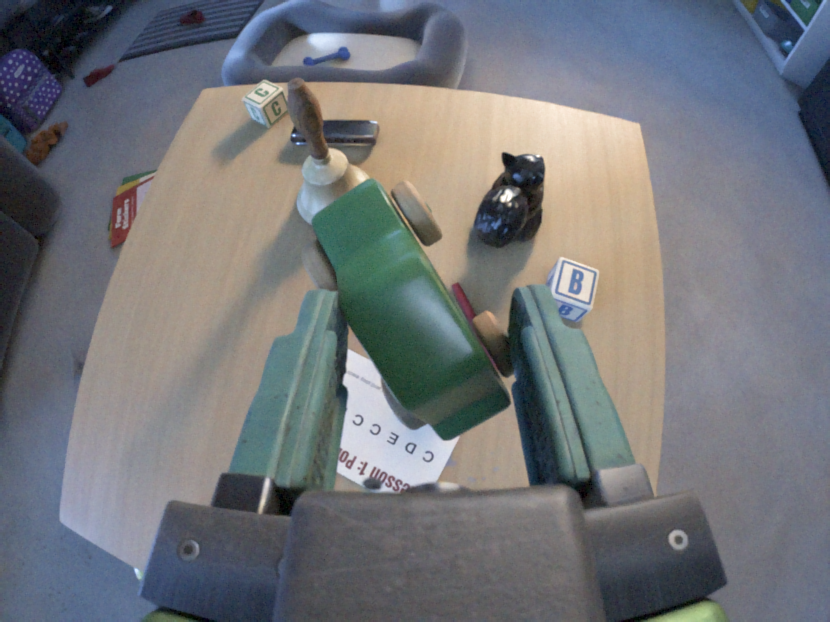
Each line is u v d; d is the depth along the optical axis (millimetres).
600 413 82
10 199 782
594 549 50
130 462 335
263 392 93
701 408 783
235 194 429
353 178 387
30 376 893
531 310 114
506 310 368
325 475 99
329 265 147
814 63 1010
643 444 319
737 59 1218
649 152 1024
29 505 759
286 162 439
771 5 1160
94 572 705
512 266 382
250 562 51
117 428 347
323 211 147
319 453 98
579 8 1295
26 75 1118
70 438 344
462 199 409
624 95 1107
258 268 396
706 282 884
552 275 347
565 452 77
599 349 351
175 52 1336
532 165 312
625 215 396
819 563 577
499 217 297
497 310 369
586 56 1176
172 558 50
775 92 1152
